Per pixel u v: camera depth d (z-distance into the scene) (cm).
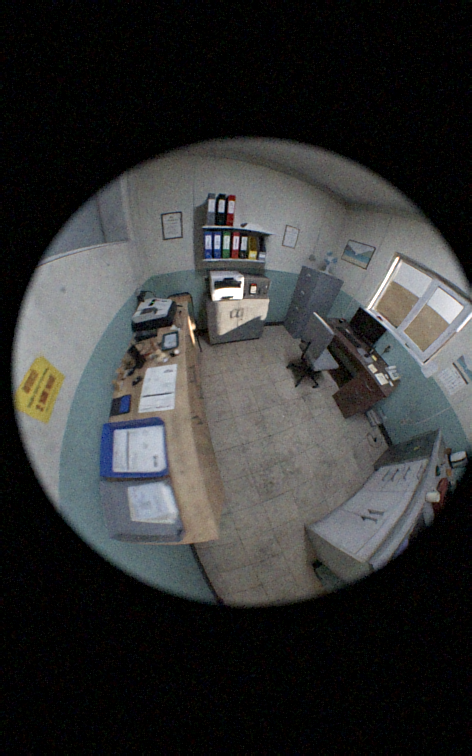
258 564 50.1
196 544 59.1
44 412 13.1
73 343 29.6
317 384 176.1
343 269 154.8
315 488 103.5
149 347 80.6
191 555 45.1
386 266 91.5
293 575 38.6
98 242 41.2
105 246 36.2
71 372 28.3
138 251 78.1
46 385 15.6
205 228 92.8
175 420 55.1
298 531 73.9
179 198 61.9
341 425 151.5
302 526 77.3
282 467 118.2
